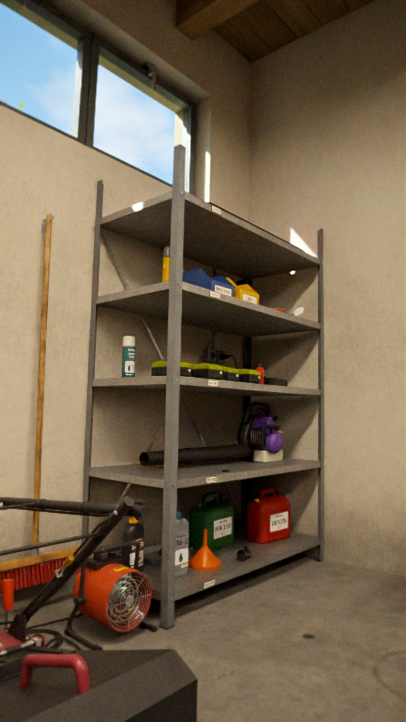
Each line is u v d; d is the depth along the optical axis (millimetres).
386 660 1524
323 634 1713
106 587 1606
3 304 1899
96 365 2217
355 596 2083
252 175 3196
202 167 2937
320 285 2730
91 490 2160
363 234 2660
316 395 2661
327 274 2781
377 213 2617
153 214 2091
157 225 2216
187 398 2653
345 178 2759
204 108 2973
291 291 2925
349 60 2804
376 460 2502
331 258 2773
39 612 1846
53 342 2057
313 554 2678
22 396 1940
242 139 3168
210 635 1694
